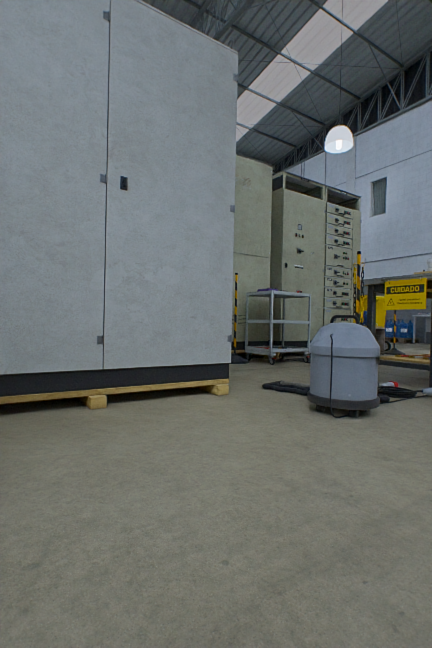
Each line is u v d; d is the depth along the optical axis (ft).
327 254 16.708
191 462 3.725
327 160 41.072
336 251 17.047
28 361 5.395
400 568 2.167
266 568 2.140
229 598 1.901
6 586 1.950
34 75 5.362
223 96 7.186
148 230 6.384
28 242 5.363
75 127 5.688
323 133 41.297
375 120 36.483
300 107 38.505
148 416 5.475
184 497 2.981
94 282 5.895
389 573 2.121
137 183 6.257
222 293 7.268
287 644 1.636
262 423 5.235
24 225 5.330
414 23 29.546
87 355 5.858
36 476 3.313
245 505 2.873
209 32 29.263
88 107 5.789
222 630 1.703
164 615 1.782
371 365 5.637
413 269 32.618
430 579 2.079
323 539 2.442
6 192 5.197
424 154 31.941
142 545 2.332
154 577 2.044
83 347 5.821
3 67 5.146
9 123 5.200
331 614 1.811
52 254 5.544
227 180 7.279
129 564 2.148
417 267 32.318
